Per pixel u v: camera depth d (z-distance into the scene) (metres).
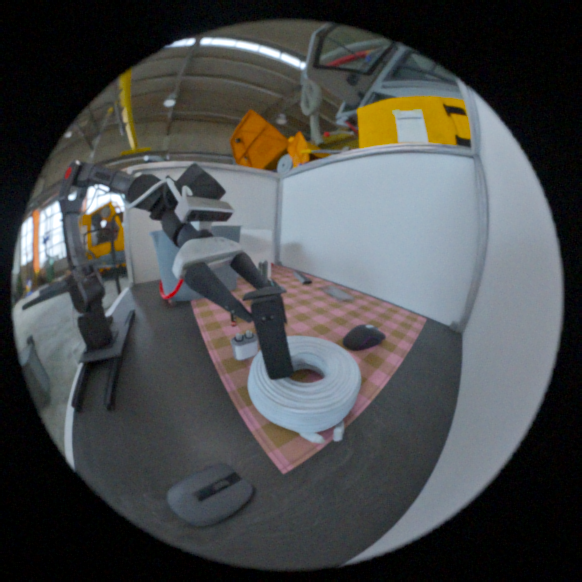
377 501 0.066
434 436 0.126
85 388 0.121
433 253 0.457
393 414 0.189
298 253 1.073
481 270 0.294
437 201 0.388
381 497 0.070
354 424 0.186
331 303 0.603
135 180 0.155
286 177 1.012
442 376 0.238
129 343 0.292
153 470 0.078
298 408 0.165
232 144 1.913
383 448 0.139
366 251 0.695
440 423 0.142
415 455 0.111
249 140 1.780
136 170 0.489
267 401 0.176
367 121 0.499
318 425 0.165
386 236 0.602
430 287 0.490
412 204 0.474
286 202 1.068
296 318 0.487
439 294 0.463
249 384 0.224
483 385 0.101
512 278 0.092
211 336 0.375
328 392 0.184
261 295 0.170
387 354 0.332
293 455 0.146
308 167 0.808
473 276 0.329
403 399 0.213
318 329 0.435
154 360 0.267
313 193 0.863
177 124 5.869
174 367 0.264
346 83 0.536
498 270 0.157
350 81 0.505
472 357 0.199
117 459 0.058
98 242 3.071
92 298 0.191
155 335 0.345
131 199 0.156
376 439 0.155
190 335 0.370
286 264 1.199
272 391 0.186
